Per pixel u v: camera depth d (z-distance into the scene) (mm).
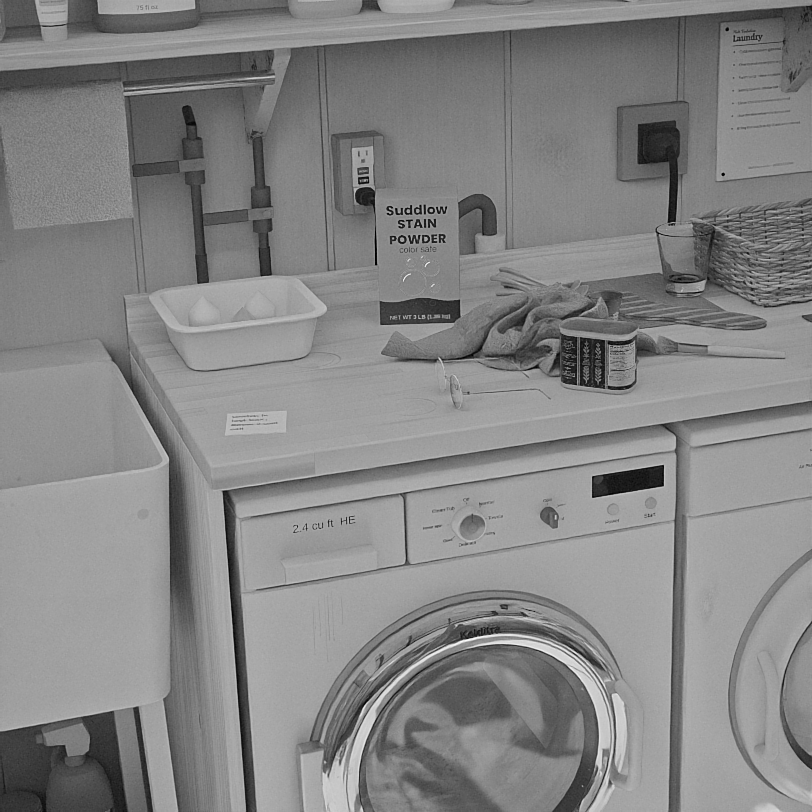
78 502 2202
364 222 2825
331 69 2728
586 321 2337
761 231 2834
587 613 2399
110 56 2350
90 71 2615
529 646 2337
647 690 2472
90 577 2246
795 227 2853
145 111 2659
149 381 2496
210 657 2313
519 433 2232
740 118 2969
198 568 2307
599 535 2366
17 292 2685
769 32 2935
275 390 2362
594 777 2438
